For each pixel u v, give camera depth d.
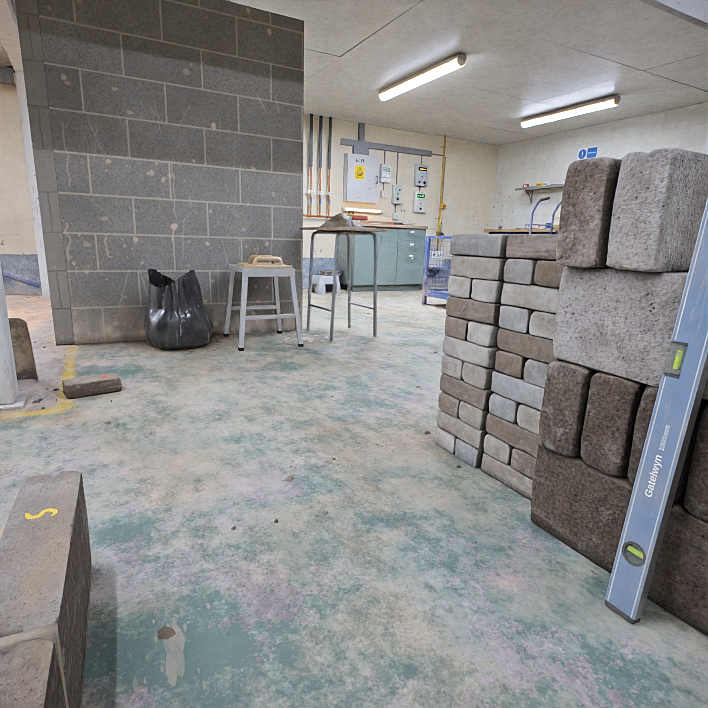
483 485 1.402
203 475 1.410
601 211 0.944
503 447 1.390
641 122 5.755
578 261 0.995
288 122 3.304
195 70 2.968
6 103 4.761
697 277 0.816
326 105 5.726
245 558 1.052
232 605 0.917
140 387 2.195
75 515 0.810
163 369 2.498
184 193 3.093
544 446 1.151
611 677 0.789
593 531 1.062
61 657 0.593
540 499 1.189
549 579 1.016
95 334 3.031
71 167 2.779
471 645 0.843
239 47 3.055
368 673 0.782
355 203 6.784
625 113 5.683
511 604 0.942
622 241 0.915
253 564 1.034
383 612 0.912
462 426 1.541
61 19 2.610
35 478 0.917
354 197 6.625
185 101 2.979
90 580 0.953
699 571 0.873
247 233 3.340
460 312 1.505
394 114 6.035
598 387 1.018
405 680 0.772
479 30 3.585
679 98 5.049
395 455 1.580
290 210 3.448
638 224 0.886
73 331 2.970
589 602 0.954
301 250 3.555
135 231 3.009
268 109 3.223
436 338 3.522
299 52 3.235
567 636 0.869
